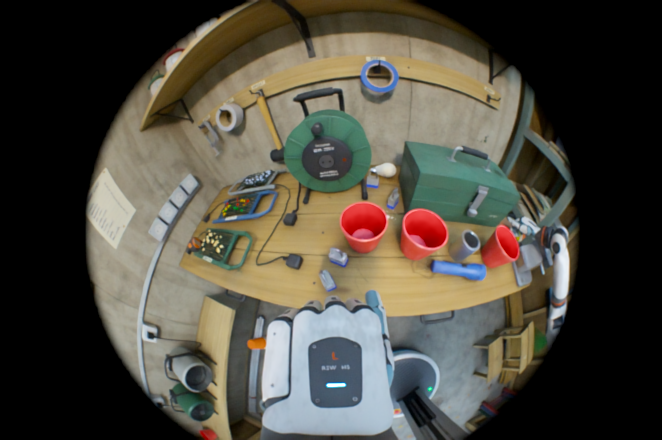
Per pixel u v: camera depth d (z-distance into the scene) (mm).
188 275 522
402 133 432
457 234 333
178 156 401
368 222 372
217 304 569
